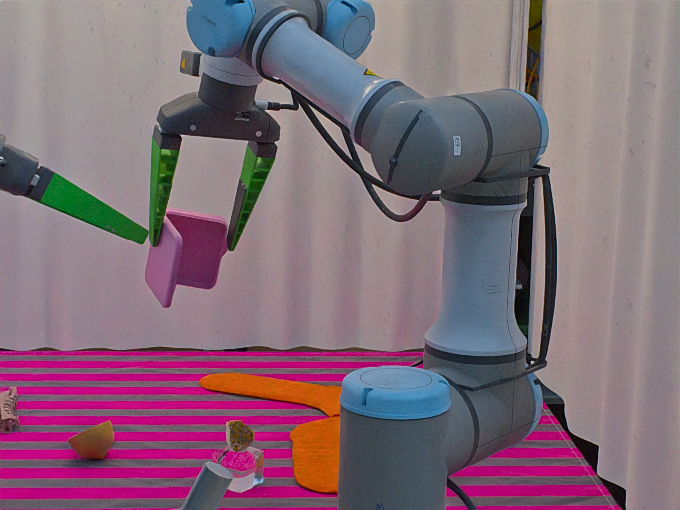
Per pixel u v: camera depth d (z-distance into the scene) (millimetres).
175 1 2105
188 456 1751
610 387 1692
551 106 2034
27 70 2094
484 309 1288
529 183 2627
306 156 2172
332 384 2047
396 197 2171
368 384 1217
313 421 1864
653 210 1529
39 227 2151
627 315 1657
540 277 2090
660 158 1508
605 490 1678
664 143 1499
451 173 1191
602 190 1778
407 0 2115
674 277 1498
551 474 1724
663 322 1519
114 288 2170
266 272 2203
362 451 1210
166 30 2114
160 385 2021
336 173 2167
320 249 2196
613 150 1753
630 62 1624
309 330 2228
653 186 1533
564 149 1978
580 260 1837
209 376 2043
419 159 1178
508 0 2126
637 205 1628
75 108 2110
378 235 2191
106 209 1475
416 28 2126
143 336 2197
